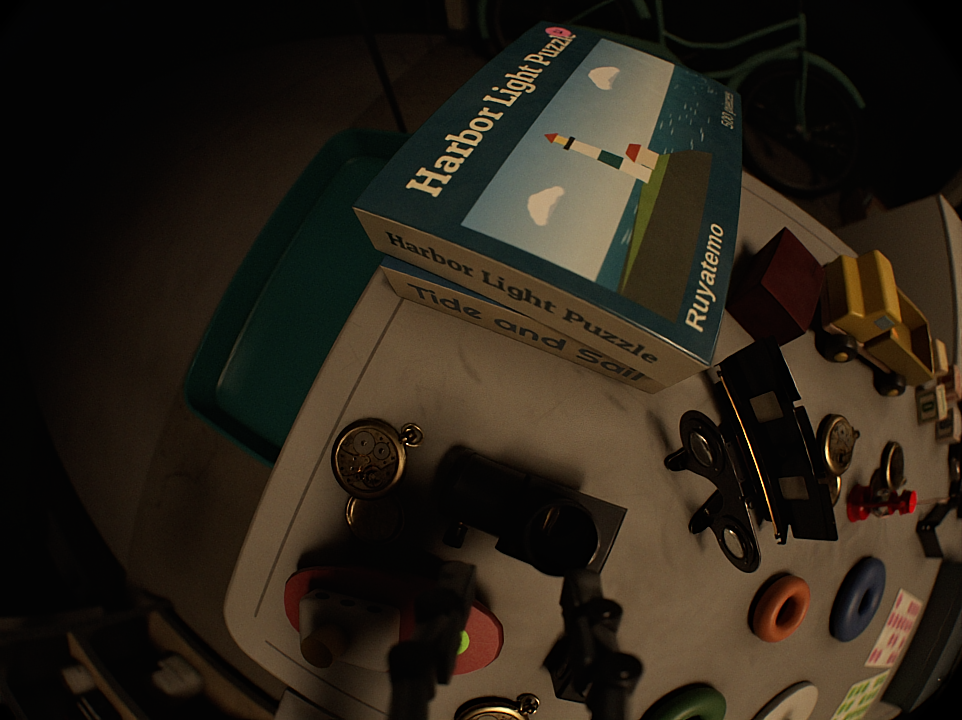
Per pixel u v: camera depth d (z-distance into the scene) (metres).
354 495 0.210
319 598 0.154
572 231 0.155
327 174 0.892
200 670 0.698
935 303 0.225
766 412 0.172
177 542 0.925
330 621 0.145
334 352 0.247
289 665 0.187
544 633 0.186
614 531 0.147
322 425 0.234
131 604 0.853
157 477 0.994
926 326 0.139
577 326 0.172
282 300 0.830
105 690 0.304
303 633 0.144
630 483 0.207
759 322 0.206
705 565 0.186
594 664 0.070
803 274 0.180
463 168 0.170
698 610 0.177
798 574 0.168
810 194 0.966
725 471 0.153
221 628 0.834
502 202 0.162
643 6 0.747
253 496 0.954
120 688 0.340
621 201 0.158
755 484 0.194
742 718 0.134
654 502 0.202
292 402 0.758
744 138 0.995
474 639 0.159
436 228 0.161
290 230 0.856
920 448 0.163
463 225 0.160
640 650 0.174
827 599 0.153
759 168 1.058
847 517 0.171
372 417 0.233
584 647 0.076
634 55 0.198
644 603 0.185
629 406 0.220
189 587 0.878
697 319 0.139
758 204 0.253
